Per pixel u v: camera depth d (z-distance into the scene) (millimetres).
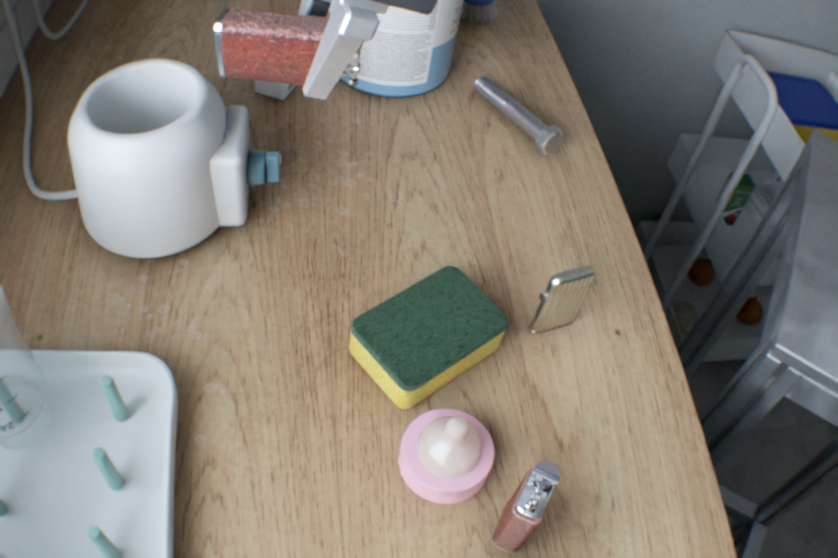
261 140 639
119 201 480
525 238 608
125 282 523
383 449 473
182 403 470
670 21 1316
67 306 501
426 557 430
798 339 573
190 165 485
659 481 483
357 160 638
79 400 454
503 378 520
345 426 479
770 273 1332
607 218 638
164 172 472
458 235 599
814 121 1151
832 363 562
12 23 576
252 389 486
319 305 537
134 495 420
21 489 405
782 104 1166
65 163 591
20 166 582
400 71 675
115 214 490
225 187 523
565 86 758
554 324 547
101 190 475
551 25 1310
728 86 1249
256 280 543
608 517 462
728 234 1310
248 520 428
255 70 340
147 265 536
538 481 405
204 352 497
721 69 1297
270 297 535
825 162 752
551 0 1264
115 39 717
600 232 626
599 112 1497
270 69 339
